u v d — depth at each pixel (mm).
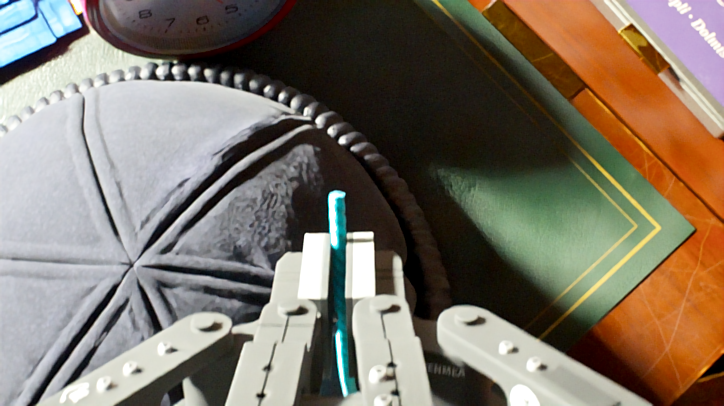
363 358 185
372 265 233
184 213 306
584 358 424
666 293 435
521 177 447
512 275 432
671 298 435
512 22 470
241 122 340
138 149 318
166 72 410
